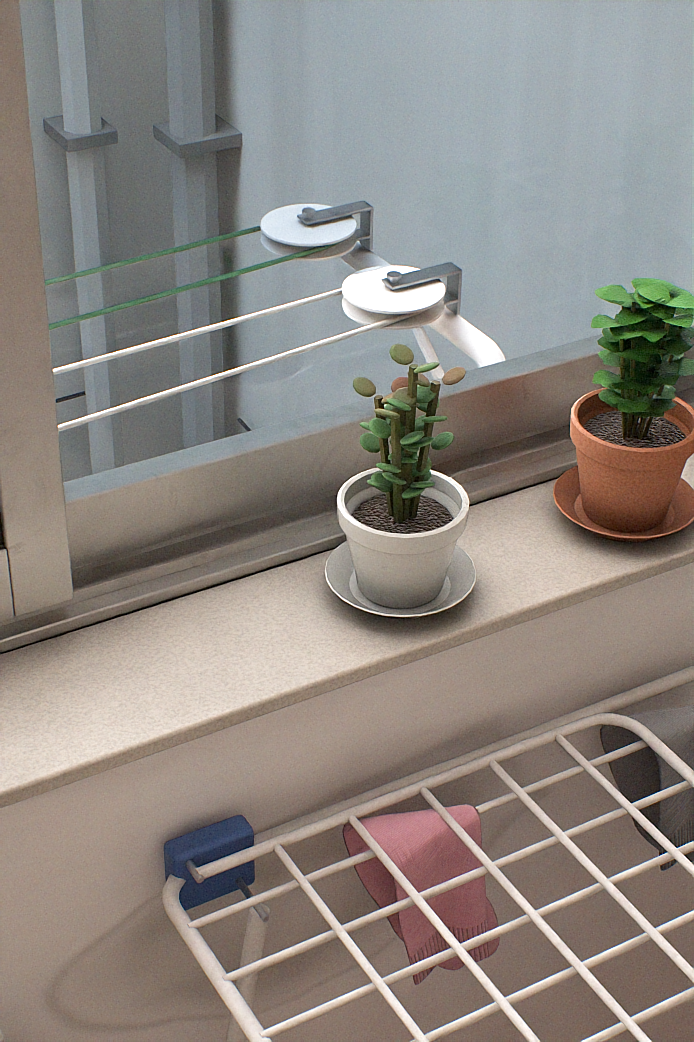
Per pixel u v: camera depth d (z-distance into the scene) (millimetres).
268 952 1365
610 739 1393
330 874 1226
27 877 1192
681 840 1418
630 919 1612
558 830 1244
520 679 1356
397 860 1235
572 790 1464
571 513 1377
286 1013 1416
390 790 1297
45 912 1217
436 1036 1106
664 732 1344
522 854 1241
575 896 1207
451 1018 1543
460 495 1269
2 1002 1241
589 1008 1654
